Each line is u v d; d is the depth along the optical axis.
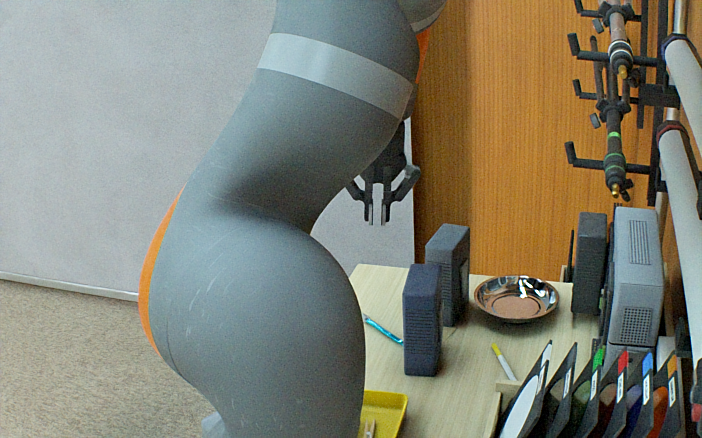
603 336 1.097
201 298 0.601
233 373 0.593
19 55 2.786
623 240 1.137
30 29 2.717
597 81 1.953
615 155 1.564
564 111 2.542
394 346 1.247
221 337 0.589
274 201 0.673
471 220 2.830
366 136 0.630
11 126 2.954
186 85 2.618
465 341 1.246
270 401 0.597
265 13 2.413
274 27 0.644
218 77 2.566
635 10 2.309
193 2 2.470
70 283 3.222
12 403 2.551
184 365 0.624
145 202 2.896
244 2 2.417
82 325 3.043
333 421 0.633
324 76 0.606
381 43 0.615
